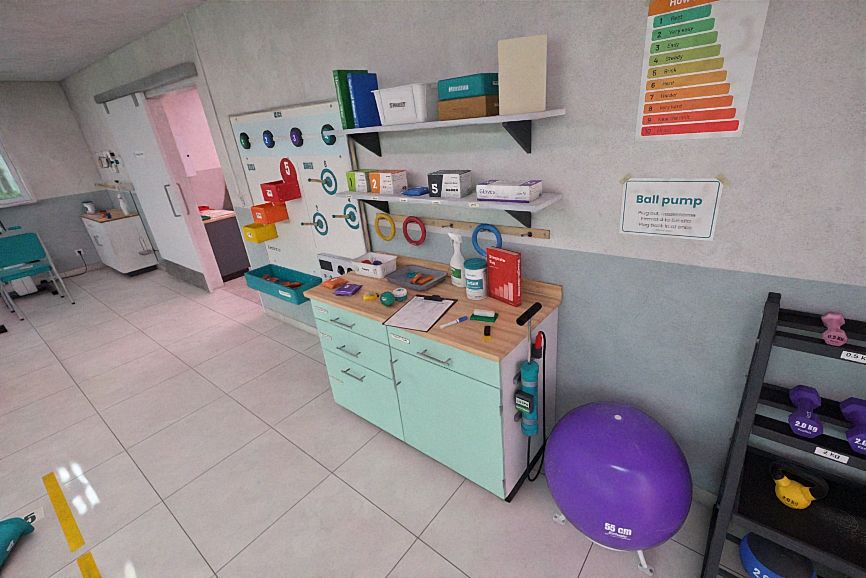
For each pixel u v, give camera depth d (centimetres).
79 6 262.9
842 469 139.6
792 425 116.8
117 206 594.6
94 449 244.9
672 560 156.4
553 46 147.4
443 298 190.3
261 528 185.0
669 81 129.7
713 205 134.3
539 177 168.7
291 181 279.1
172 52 325.6
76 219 577.8
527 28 150.8
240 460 224.2
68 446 249.9
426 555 166.3
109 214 526.8
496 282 182.6
